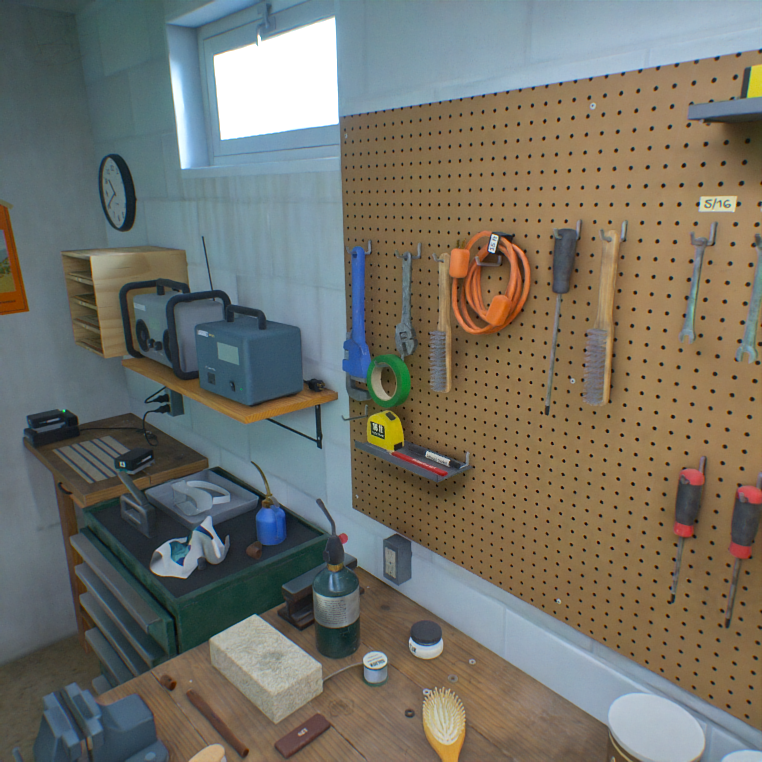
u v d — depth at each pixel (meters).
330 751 1.157
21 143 2.381
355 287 1.403
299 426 1.825
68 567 2.703
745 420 0.902
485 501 1.304
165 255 2.090
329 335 1.626
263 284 1.812
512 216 1.121
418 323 1.348
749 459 0.909
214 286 2.030
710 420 0.938
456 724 1.171
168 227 2.190
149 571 1.628
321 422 1.732
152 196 2.235
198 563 1.625
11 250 2.424
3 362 2.480
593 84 0.970
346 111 1.416
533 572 1.247
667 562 1.033
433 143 1.222
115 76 2.266
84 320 2.139
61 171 2.482
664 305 0.954
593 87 0.971
